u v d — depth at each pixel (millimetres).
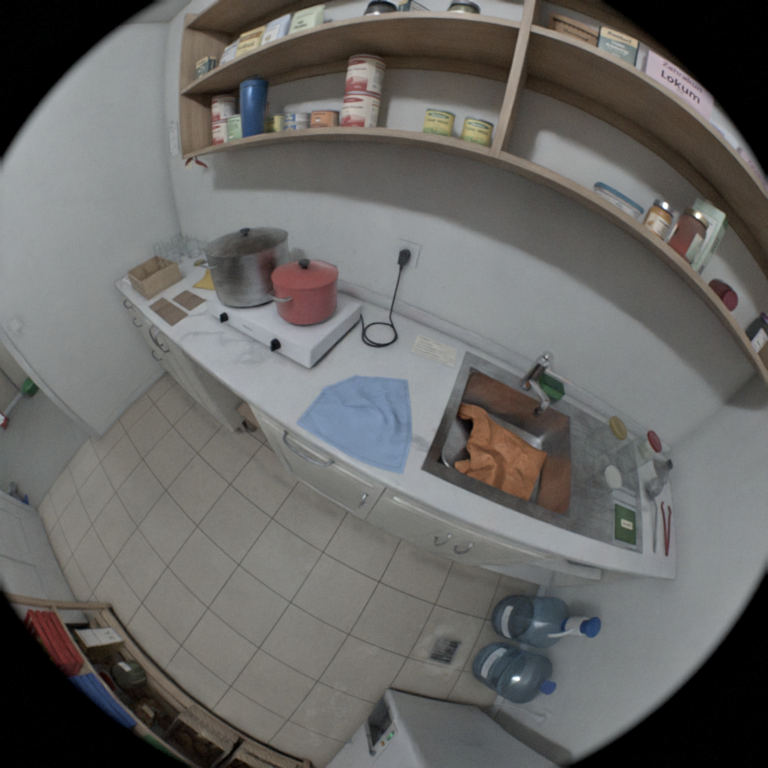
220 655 533
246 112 385
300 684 528
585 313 576
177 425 1339
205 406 1298
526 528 445
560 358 712
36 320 467
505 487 670
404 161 545
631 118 159
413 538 956
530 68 198
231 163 735
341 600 888
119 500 886
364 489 682
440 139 319
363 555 1064
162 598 633
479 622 827
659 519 418
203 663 464
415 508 606
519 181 451
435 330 881
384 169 584
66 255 533
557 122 290
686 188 176
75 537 572
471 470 682
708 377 365
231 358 665
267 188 777
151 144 643
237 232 656
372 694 533
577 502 486
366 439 562
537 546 418
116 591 519
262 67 319
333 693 517
